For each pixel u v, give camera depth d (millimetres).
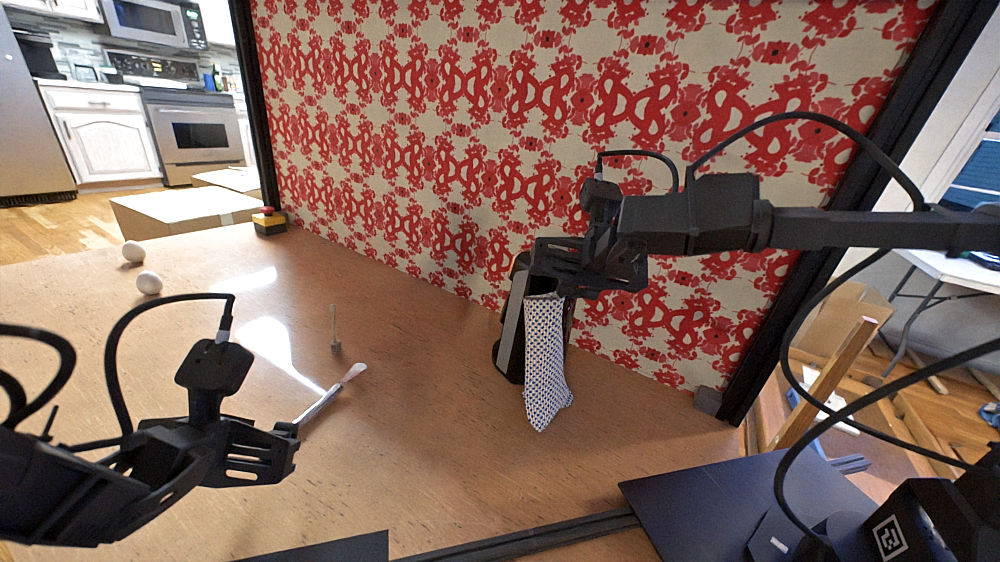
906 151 445
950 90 2154
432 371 697
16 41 2552
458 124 799
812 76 493
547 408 596
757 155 551
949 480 339
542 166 733
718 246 328
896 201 2427
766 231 291
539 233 787
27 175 2783
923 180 2333
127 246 882
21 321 672
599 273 443
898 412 1944
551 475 532
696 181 328
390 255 1064
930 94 421
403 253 1032
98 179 3249
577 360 789
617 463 566
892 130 446
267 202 1240
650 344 742
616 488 528
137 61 3573
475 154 803
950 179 2311
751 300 621
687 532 457
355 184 1038
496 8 675
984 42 2037
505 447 565
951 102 2168
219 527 417
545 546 437
